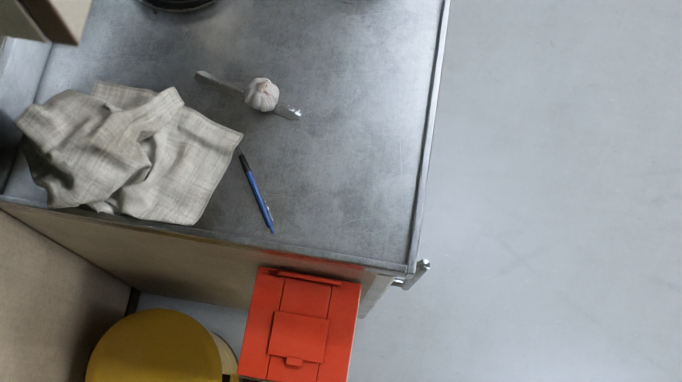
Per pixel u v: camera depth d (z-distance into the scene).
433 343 1.808
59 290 1.277
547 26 2.107
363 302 1.441
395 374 1.780
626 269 1.891
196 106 1.010
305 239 0.959
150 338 1.359
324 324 1.034
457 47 2.071
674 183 1.972
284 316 1.035
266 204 0.964
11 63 0.919
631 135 2.011
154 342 1.356
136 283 1.631
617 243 1.911
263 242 0.942
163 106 0.990
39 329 1.217
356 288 1.056
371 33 1.059
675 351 1.830
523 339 1.822
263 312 1.039
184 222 0.944
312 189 0.981
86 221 0.970
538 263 1.885
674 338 1.840
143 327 1.369
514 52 2.075
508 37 2.089
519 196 1.940
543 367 1.802
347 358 1.025
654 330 1.844
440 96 2.021
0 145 0.927
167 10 1.034
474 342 1.813
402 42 1.057
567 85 2.050
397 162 0.998
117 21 1.046
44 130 0.910
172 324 1.375
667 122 2.028
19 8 0.387
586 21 2.118
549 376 1.796
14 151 0.968
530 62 2.067
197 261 1.149
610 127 2.015
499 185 1.947
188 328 1.375
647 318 1.853
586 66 2.072
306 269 1.043
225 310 1.809
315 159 0.994
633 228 1.927
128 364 1.340
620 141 2.004
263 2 1.067
